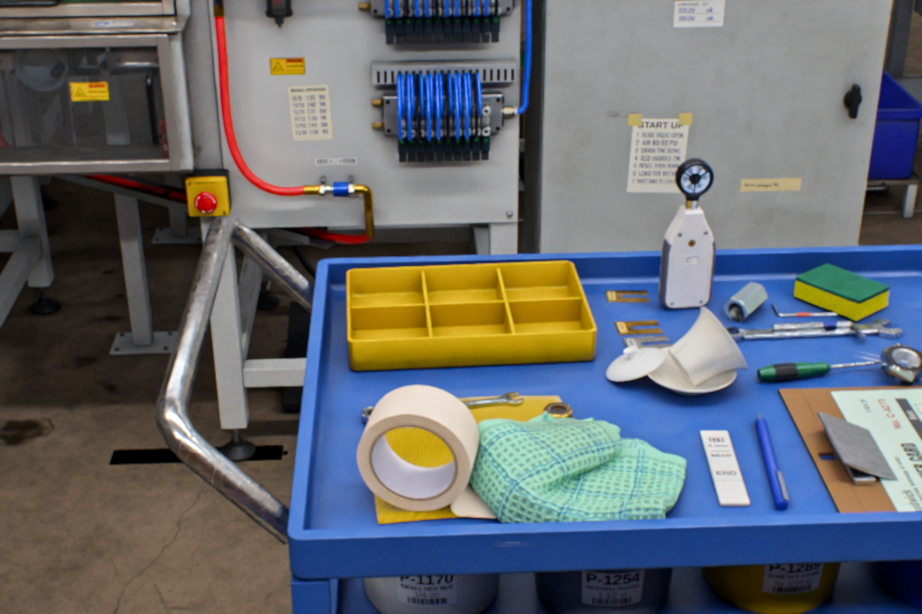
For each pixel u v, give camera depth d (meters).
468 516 1.098
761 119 2.417
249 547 2.438
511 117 2.389
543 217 2.484
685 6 2.317
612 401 1.259
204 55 2.320
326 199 2.444
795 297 1.447
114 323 3.209
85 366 3.027
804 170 2.465
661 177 2.458
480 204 2.461
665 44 2.347
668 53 2.354
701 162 1.354
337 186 2.386
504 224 2.488
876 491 1.123
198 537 2.465
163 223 3.734
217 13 2.239
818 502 1.115
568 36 2.332
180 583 2.348
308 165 2.413
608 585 1.425
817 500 1.117
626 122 2.408
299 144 2.394
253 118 2.368
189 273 3.450
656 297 1.449
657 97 2.390
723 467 1.153
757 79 2.383
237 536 2.467
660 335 1.373
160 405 1.049
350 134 2.390
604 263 1.475
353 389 1.281
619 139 2.422
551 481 1.077
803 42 2.356
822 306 1.419
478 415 1.234
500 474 1.080
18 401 2.894
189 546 2.441
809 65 2.375
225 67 2.284
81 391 2.930
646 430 1.214
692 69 2.369
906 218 3.738
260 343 3.118
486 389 1.279
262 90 2.346
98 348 3.101
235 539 2.459
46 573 2.375
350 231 3.203
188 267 3.482
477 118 2.264
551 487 1.081
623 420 1.229
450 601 1.443
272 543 2.448
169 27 2.185
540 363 1.323
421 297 1.441
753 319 1.403
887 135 3.639
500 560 1.043
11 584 2.348
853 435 1.179
